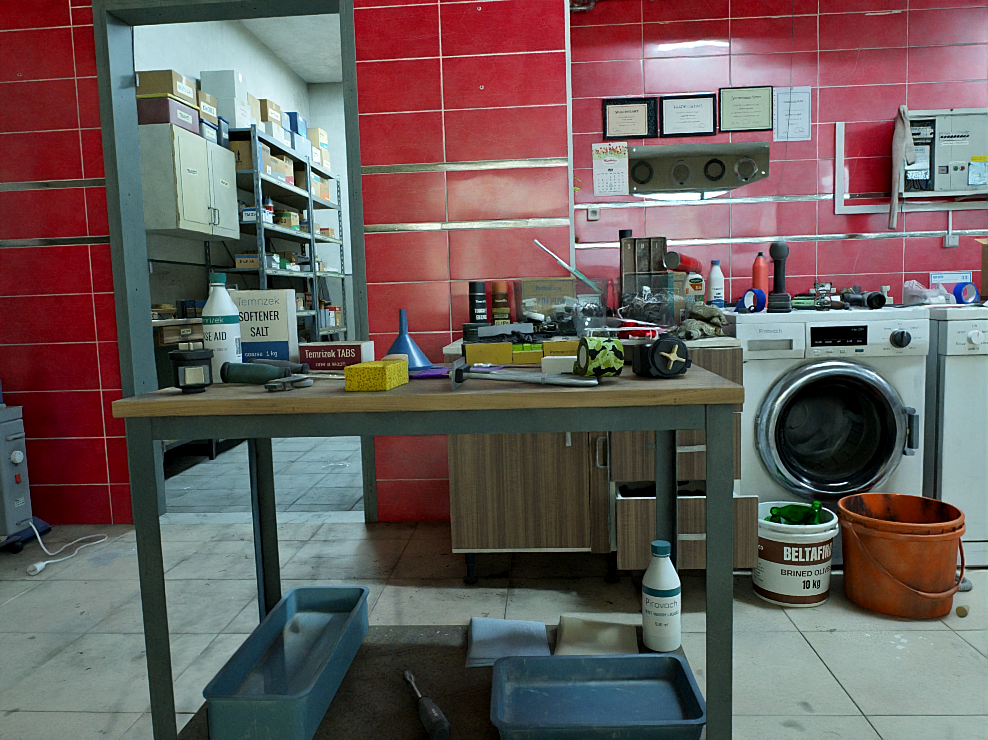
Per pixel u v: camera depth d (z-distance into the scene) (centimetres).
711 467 96.1
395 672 127.6
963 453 232.4
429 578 244.9
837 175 424.9
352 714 114.9
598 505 228.1
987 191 401.8
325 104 795.6
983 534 234.5
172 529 307.3
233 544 285.6
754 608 213.3
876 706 161.1
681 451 220.6
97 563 268.2
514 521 230.1
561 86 287.0
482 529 231.0
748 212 432.4
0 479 262.0
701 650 189.4
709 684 99.0
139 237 315.8
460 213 294.3
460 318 298.5
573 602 221.8
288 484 378.5
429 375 114.3
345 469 408.4
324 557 267.9
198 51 537.1
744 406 235.9
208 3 291.5
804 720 156.9
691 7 422.9
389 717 113.7
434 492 306.4
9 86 300.2
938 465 235.5
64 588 245.1
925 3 415.0
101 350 309.0
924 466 244.1
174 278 494.3
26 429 314.6
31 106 300.5
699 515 207.7
